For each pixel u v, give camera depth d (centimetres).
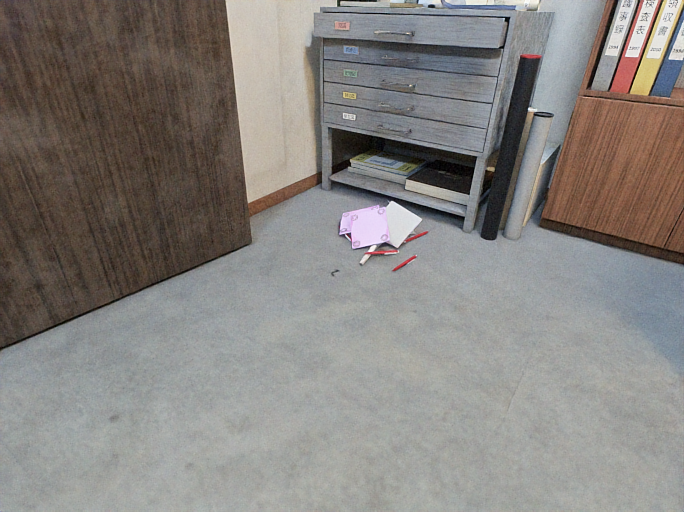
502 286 130.8
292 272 135.4
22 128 88.9
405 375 98.2
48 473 76.1
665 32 122.8
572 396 93.8
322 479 76.2
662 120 128.7
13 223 94.1
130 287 121.2
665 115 127.8
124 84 100.2
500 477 77.2
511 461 79.9
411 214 151.5
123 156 106.2
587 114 139.5
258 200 171.4
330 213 174.8
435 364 101.5
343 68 162.9
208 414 87.8
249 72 147.3
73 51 90.4
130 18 96.0
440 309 120.2
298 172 188.0
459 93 140.9
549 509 72.4
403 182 184.2
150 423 85.6
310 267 138.2
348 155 217.8
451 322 115.2
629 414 89.9
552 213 159.6
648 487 76.1
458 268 139.5
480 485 75.8
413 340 108.7
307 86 174.7
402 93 152.9
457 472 77.8
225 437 83.2
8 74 84.0
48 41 86.7
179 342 106.3
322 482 75.7
